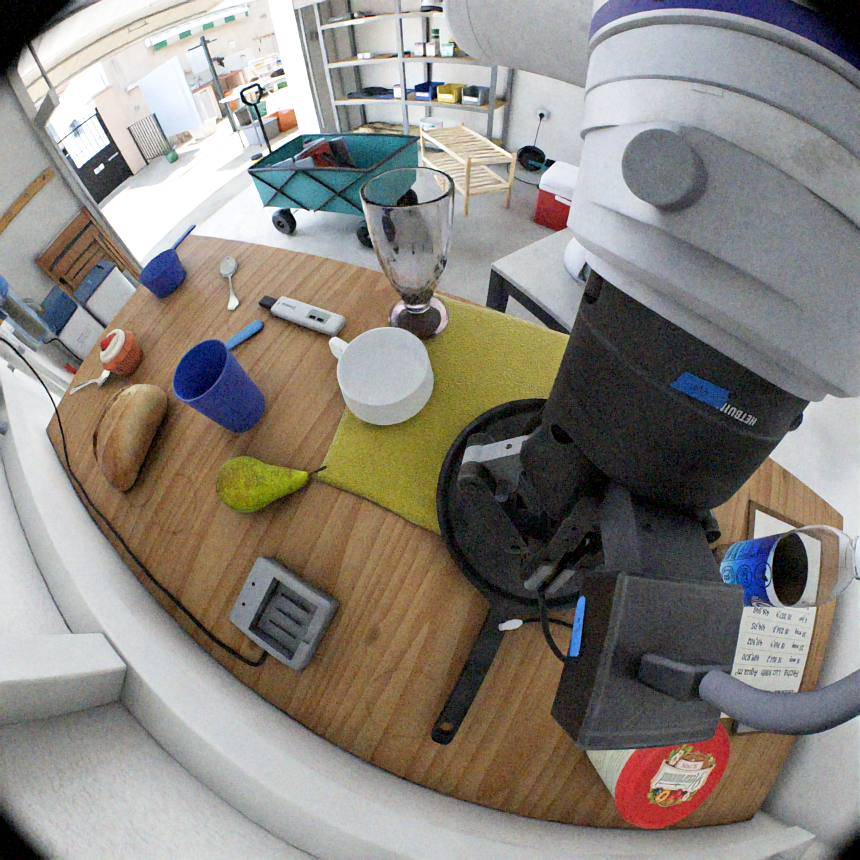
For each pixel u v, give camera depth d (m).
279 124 2.620
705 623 0.056
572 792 0.216
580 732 0.051
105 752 0.078
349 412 0.365
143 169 3.182
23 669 0.057
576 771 0.226
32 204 0.565
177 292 0.462
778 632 0.252
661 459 0.069
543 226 1.788
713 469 0.063
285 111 2.652
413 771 0.234
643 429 0.069
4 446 0.199
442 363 0.386
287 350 0.400
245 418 0.340
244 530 0.321
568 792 0.216
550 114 1.735
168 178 2.650
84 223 0.933
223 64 2.880
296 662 0.250
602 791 0.212
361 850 0.103
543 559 0.155
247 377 0.329
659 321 0.056
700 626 0.056
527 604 0.281
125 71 1.524
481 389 0.374
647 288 0.054
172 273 0.435
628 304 0.062
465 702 0.244
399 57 1.391
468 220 1.797
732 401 0.052
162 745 0.119
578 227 0.061
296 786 0.131
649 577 0.062
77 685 0.090
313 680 0.269
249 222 1.912
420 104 1.753
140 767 0.089
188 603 0.290
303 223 1.845
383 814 0.136
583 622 0.072
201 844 0.065
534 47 0.099
